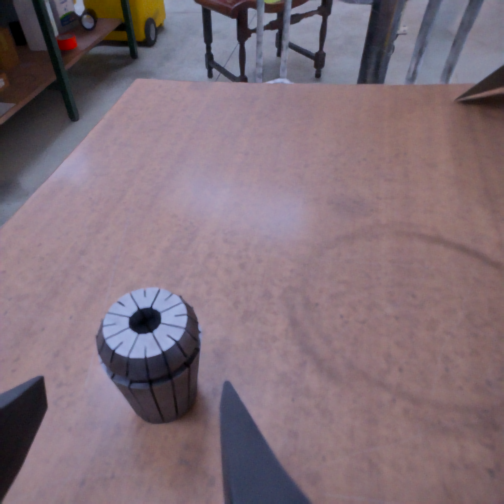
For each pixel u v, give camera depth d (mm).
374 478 133
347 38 2760
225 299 186
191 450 143
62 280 204
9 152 2147
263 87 331
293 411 149
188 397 146
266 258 201
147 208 238
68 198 251
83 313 188
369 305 177
